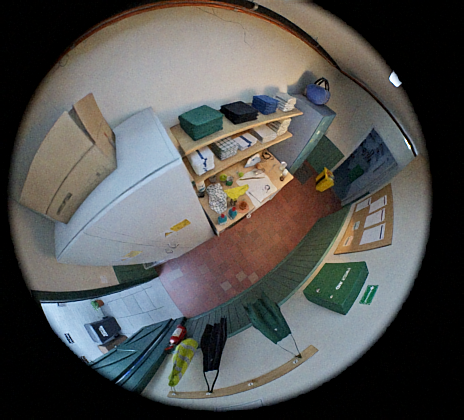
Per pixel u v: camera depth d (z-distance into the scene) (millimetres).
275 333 447
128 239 424
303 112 872
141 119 414
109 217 260
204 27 192
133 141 346
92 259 326
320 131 1009
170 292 1624
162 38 182
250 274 1786
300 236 2017
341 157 1782
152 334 849
